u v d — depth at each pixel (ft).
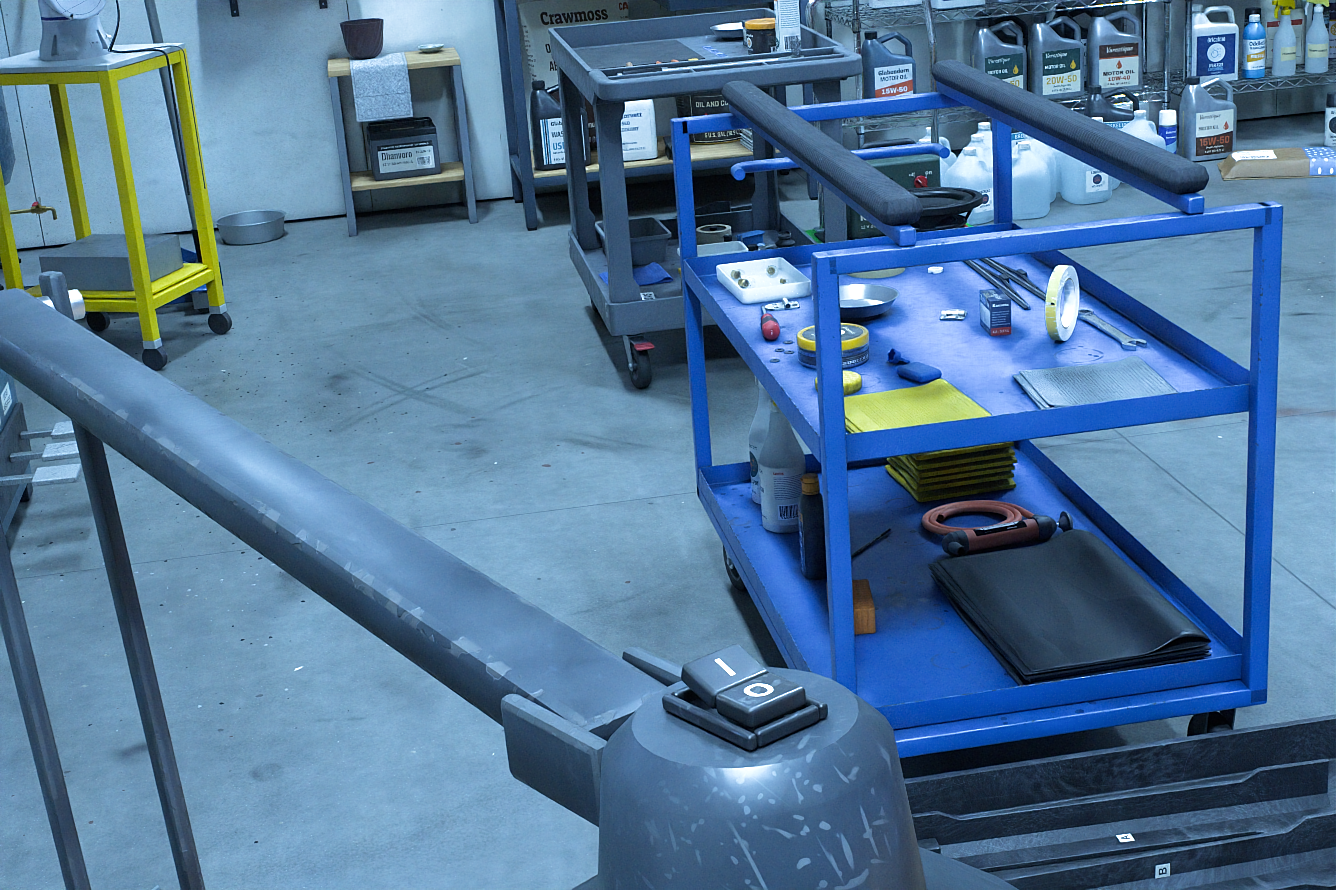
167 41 23.321
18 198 23.608
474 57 23.991
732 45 18.075
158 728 2.174
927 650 10.027
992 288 11.347
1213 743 9.168
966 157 21.467
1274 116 26.192
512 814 10.057
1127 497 13.592
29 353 1.889
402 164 23.364
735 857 1.054
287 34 23.529
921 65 24.974
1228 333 17.061
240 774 10.681
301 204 24.205
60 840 2.125
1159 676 9.412
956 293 11.301
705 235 18.767
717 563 13.003
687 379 16.928
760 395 11.964
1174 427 14.877
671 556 13.176
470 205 23.408
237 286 21.325
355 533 1.477
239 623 12.632
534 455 15.330
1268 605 9.270
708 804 1.056
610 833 1.108
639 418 16.011
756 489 12.110
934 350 10.271
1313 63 24.342
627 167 22.823
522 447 15.533
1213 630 9.967
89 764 10.921
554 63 23.487
